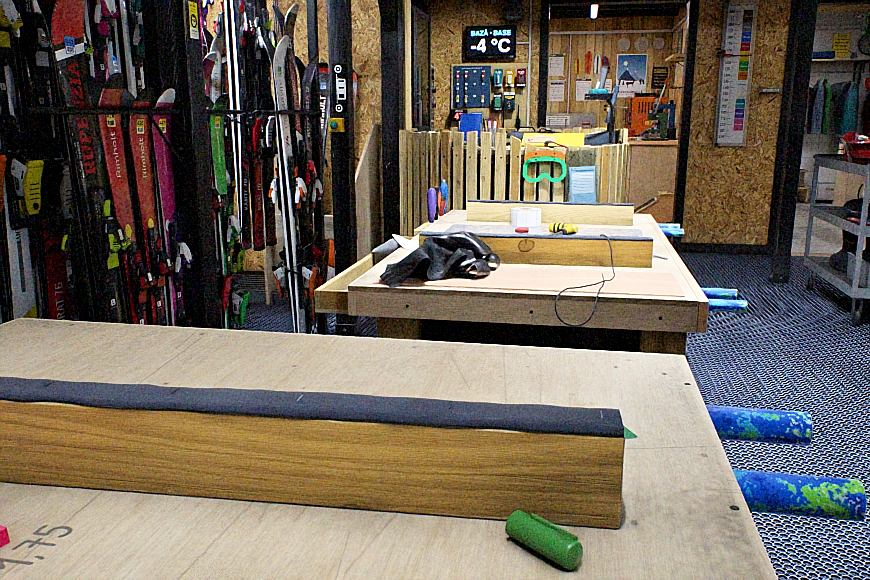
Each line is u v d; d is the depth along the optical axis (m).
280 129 3.175
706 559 0.439
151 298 2.253
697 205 6.605
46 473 0.523
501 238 1.770
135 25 2.422
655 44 10.654
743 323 4.419
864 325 4.368
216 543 0.455
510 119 6.731
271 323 4.426
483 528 0.472
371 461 0.484
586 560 0.438
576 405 0.671
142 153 2.188
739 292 5.185
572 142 3.872
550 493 0.470
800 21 5.075
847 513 0.561
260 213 3.516
